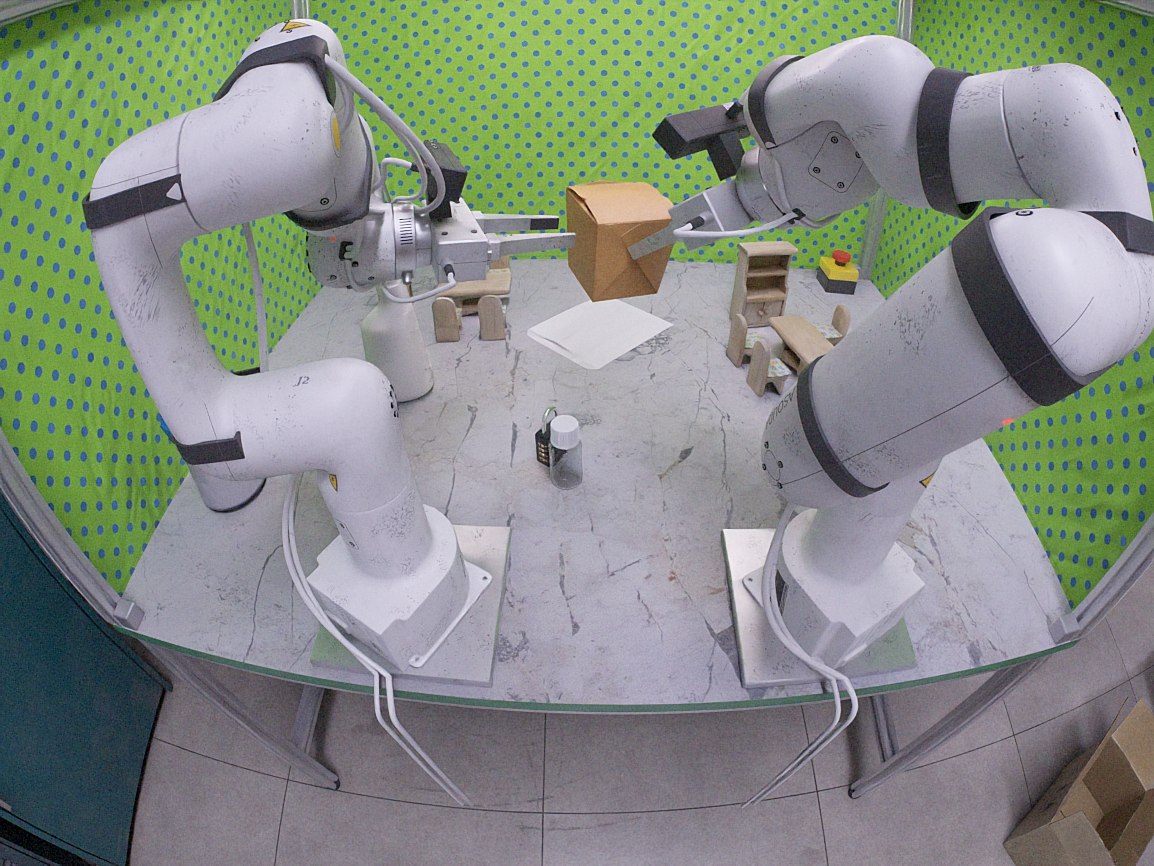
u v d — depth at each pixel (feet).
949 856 2.670
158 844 2.511
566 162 3.442
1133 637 3.693
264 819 2.978
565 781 3.479
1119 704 3.184
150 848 2.450
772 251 2.897
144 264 0.823
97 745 2.466
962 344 0.625
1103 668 3.547
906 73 0.805
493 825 3.202
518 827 3.200
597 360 2.936
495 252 1.701
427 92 3.097
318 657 1.615
